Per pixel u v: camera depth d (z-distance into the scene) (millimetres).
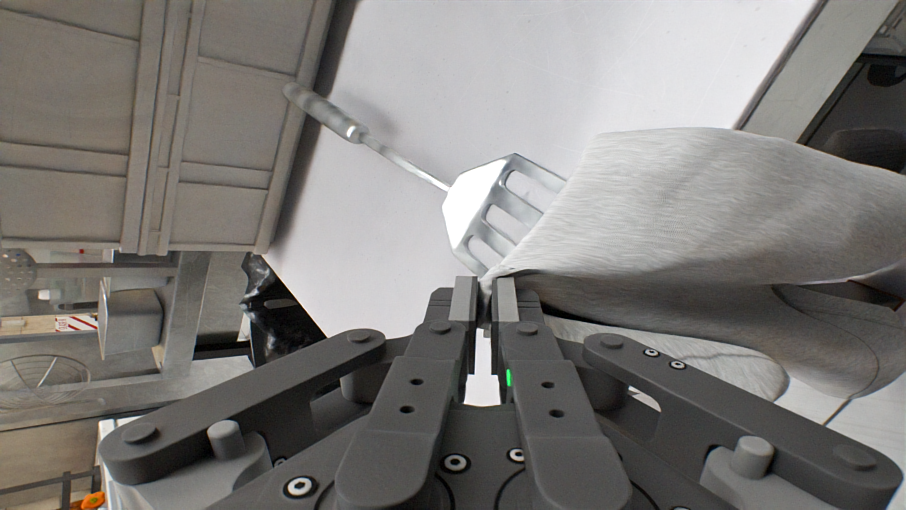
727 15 190
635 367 107
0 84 357
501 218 281
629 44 221
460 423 91
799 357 229
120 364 2739
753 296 283
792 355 227
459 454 83
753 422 89
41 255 1272
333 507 73
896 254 234
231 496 75
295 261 503
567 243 169
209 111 436
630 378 106
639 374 105
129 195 435
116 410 2446
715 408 93
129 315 1016
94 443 2490
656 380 102
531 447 75
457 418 92
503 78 281
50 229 425
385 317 372
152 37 380
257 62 433
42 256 1274
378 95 385
